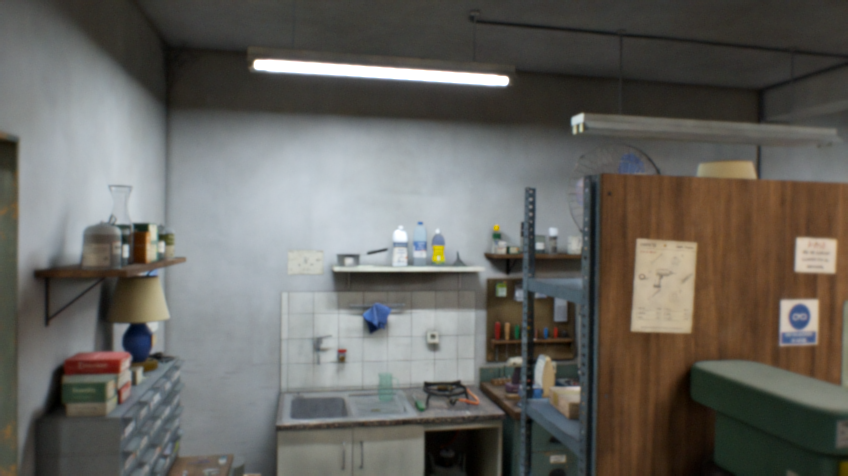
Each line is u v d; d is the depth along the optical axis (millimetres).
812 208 1527
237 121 3375
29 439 1661
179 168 3314
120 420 1750
